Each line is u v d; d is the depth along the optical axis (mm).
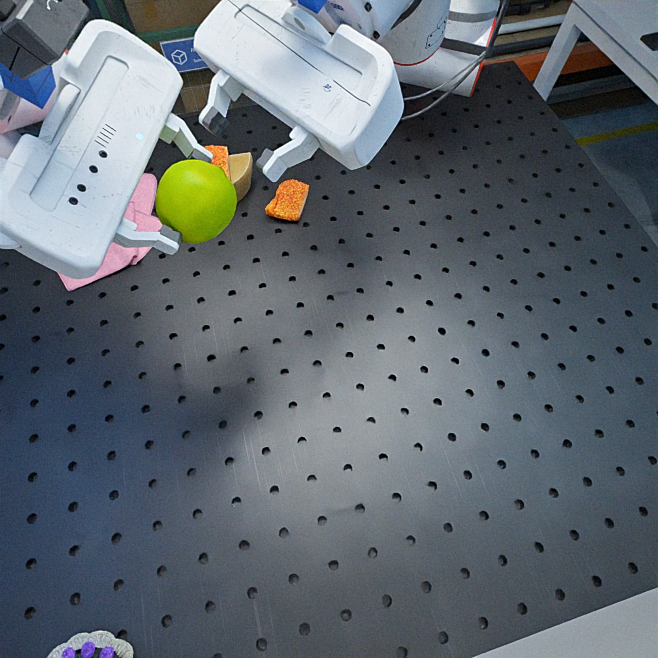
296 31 331
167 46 1602
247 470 560
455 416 596
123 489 548
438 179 797
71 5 231
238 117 866
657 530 535
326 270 703
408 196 777
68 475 555
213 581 504
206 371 621
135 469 559
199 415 592
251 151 823
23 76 243
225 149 713
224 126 374
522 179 800
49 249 279
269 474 558
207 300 674
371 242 729
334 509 541
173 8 1838
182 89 1840
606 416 599
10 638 477
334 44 313
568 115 2098
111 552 516
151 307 667
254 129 851
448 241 733
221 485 552
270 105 366
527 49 1686
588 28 1291
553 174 807
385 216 755
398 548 522
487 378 622
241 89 375
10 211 268
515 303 679
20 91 267
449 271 705
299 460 567
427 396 609
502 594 502
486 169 810
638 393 615
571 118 2107
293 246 723
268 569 510
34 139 282
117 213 309
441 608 495
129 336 644
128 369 621
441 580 507
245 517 535
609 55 1253
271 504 542
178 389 608
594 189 791
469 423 592
